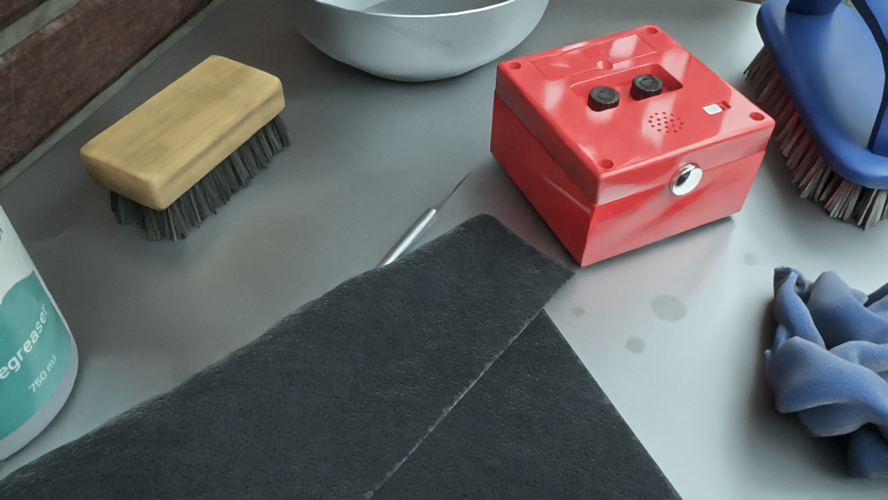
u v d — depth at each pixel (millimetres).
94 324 318
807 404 258
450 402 288
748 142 327
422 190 378
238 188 377
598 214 315
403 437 278
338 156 395
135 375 300
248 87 367
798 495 269
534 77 347
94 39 413
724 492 269
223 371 285
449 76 433
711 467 276
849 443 268
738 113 329
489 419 285
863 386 249
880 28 340
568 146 315
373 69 410
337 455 273
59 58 394
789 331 292
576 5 507
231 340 313
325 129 411
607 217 320
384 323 307
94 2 406
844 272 343
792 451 281
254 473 267
